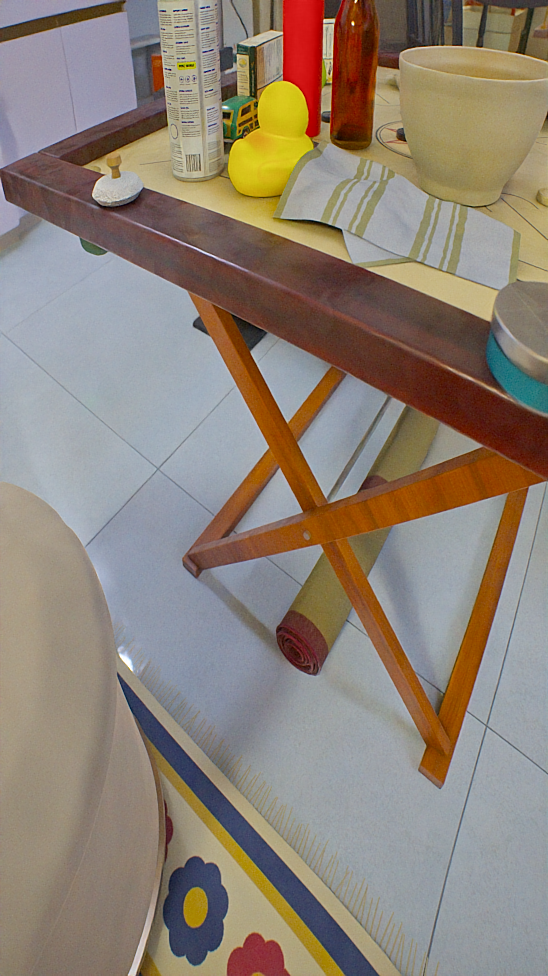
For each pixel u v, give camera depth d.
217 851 0.620
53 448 1.176
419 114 0.437
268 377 1.317
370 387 1.269
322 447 1.137
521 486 0.386
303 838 0.628
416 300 0.319
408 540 0.953
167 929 0.566
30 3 1.748
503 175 0.436
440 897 0.576
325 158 0.512
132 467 1.125
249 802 0.661
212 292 0.388
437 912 0.567
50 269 1.811
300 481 0.627
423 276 0.380
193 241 0.391
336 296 0.326
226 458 1.131
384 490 0.510
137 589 0.914
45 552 0.447
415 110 0.440
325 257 0.363
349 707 0.748
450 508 0.450
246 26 2.739
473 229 0.403
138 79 2.714
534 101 0.389
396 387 0.304
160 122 0.694
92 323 1.540
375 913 0.568
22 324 1.563
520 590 0.855
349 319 0.309
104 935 0.420
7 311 1.626
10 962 0.268
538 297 0.261
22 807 0.304
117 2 2.057
